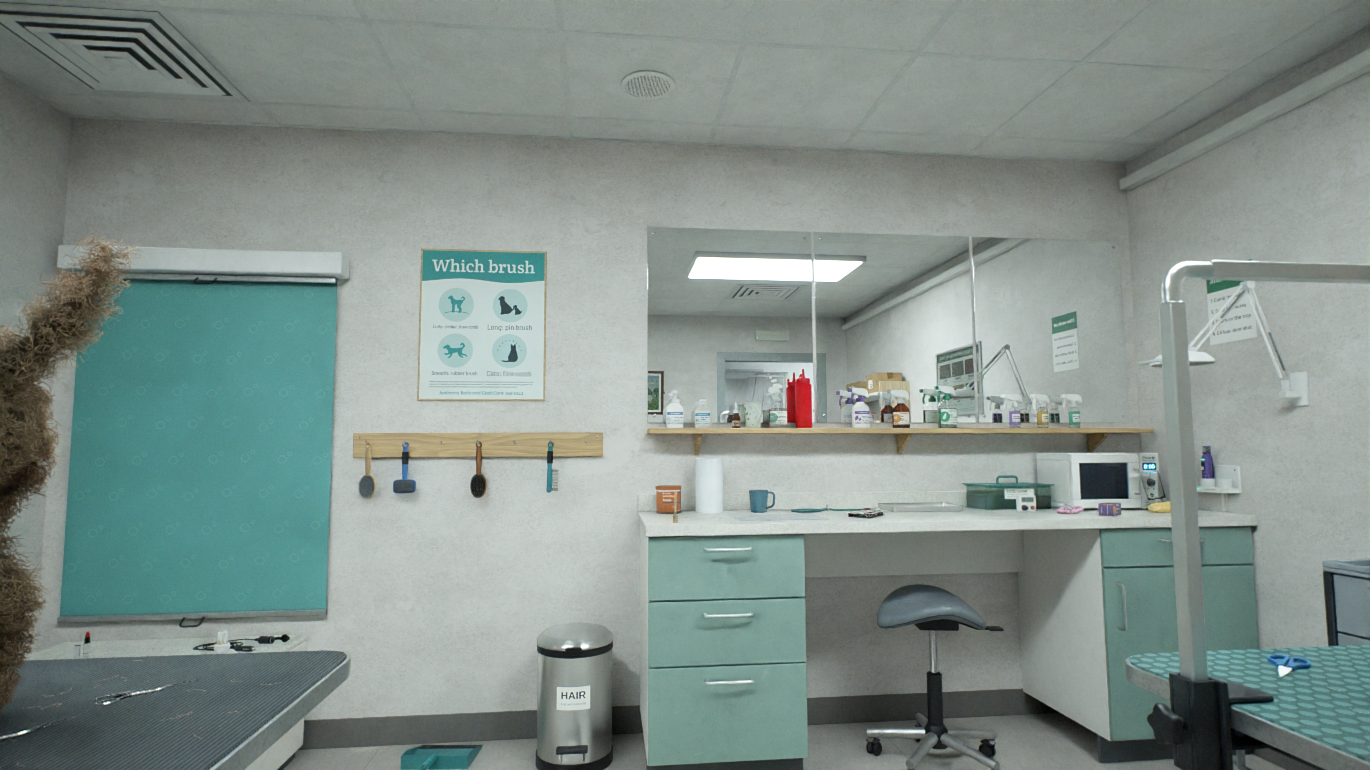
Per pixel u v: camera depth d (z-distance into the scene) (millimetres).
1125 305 3335
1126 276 3348
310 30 2296
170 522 2781
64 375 2801
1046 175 3343
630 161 3125
